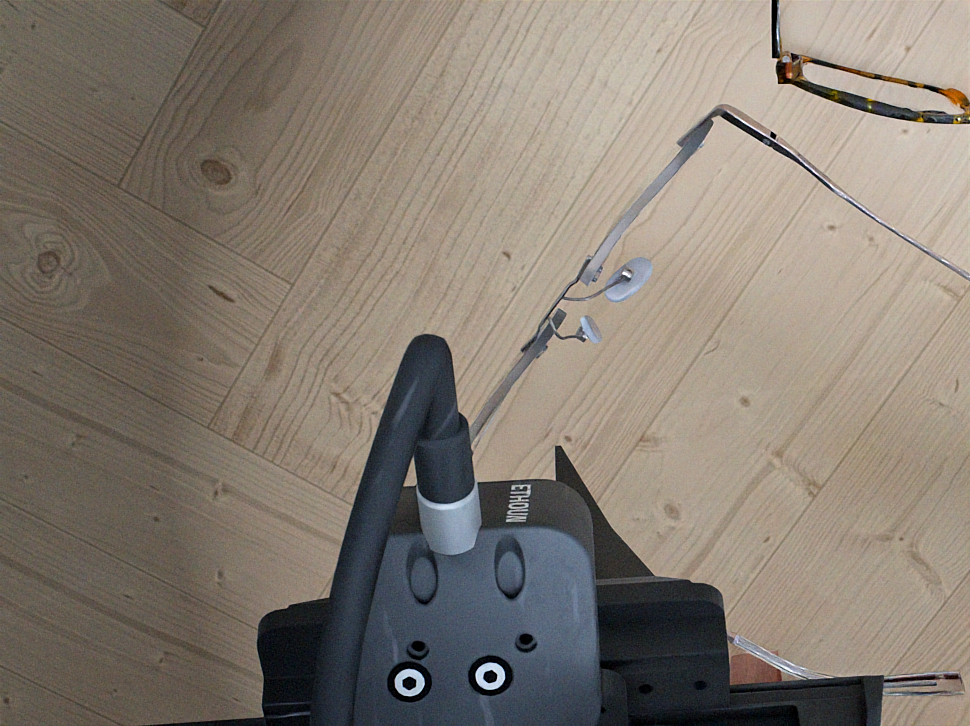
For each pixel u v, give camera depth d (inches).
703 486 30.44
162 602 30.94
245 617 31.09
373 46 27.54
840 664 31.80
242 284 28.88
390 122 27.98
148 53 27.47
